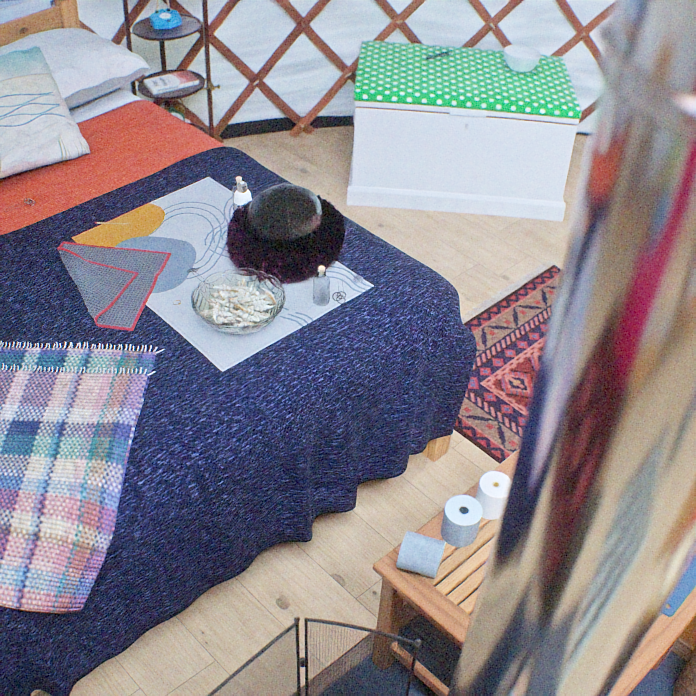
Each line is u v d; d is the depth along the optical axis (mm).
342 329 2011
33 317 2002
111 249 2202
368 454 2214
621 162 519
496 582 859
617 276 557
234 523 1910
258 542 2056
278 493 1998
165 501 1725
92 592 1685
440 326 2145
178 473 1740
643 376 580
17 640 1580
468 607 1676
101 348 1930
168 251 2205
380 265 2188
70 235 2251
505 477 1823
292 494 2018
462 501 1774
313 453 2020
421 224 3440
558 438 678
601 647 814
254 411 1848
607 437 631
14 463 1659
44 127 2474
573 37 3677
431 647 2080
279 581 2220
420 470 2514
